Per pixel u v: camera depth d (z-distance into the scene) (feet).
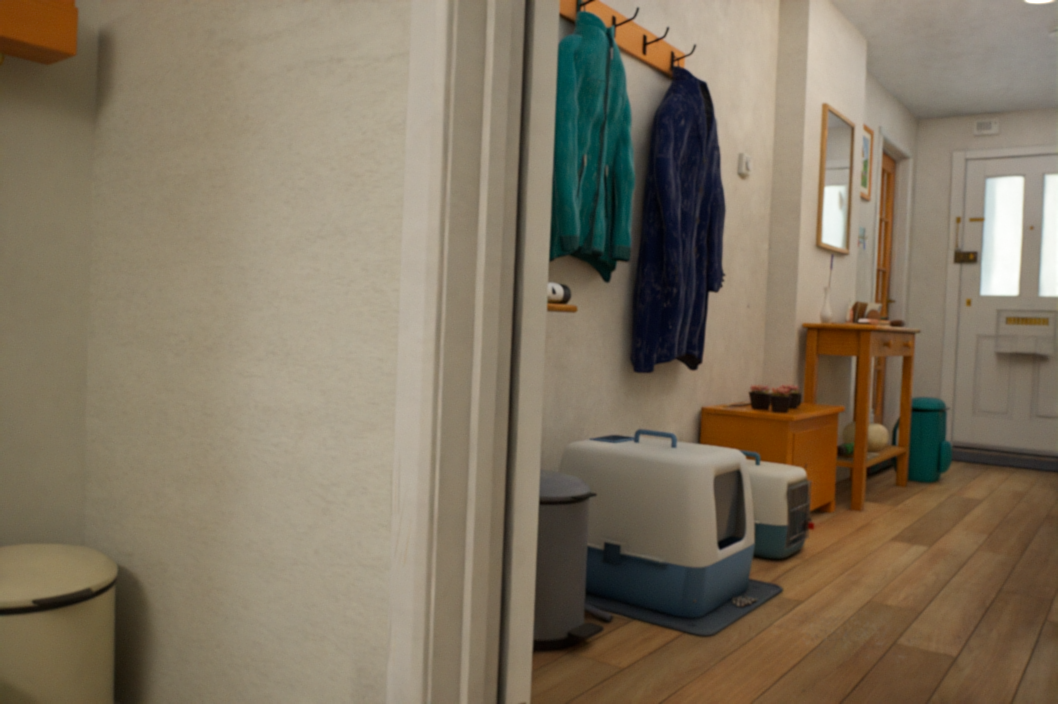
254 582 3.778
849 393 14.753
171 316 4.183
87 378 4.696
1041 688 5.985
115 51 4.530
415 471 3.116
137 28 4.396
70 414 4.634
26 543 4.477
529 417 3.494
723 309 11.446
